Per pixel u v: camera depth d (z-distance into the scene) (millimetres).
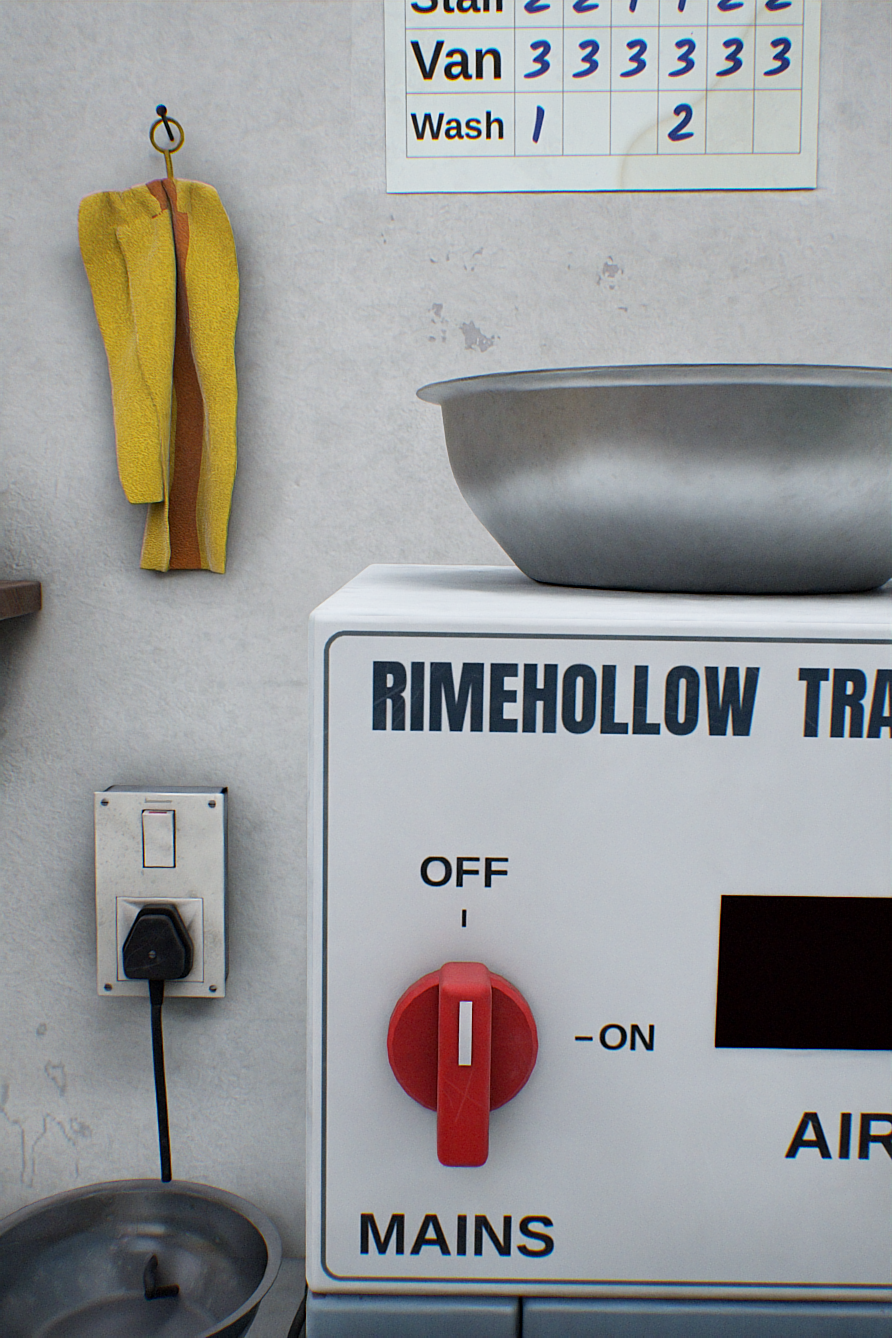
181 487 943
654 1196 358
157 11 907
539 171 920
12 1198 1014
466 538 953
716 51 910
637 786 344
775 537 403
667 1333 363
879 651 340
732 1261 361
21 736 969
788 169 920
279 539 952
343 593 397
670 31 909
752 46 910
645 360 937
